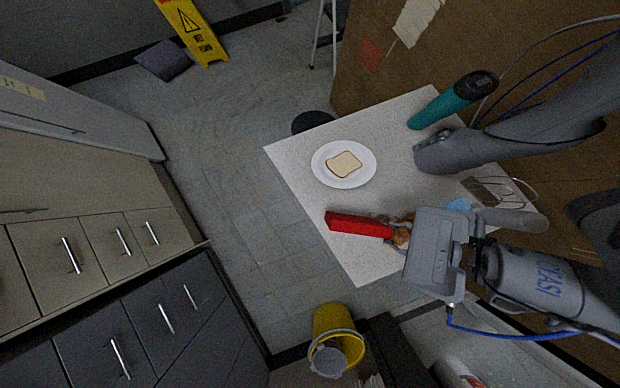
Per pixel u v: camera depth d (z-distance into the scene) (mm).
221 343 790
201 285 875
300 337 1058
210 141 1220
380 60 604
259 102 1254
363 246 414
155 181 997
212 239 1135
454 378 927
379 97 720
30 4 859
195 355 670
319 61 1292
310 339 1057
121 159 881
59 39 1020
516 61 294
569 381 635
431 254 227
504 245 185
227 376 730
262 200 1165
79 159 704
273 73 1283
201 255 989
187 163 1201
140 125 1125
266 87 1269
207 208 1161
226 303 948
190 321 726
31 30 945
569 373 611
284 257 1118
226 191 1174
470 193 429
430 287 209
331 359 841
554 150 222
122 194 778
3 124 550
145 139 1089
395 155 442
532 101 336
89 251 567
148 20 1083
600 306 124
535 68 309
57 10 910
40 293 438
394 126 452
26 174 541
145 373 524
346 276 1101
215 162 1200
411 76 534
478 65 377
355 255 412
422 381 686
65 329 450
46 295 444
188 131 1230
